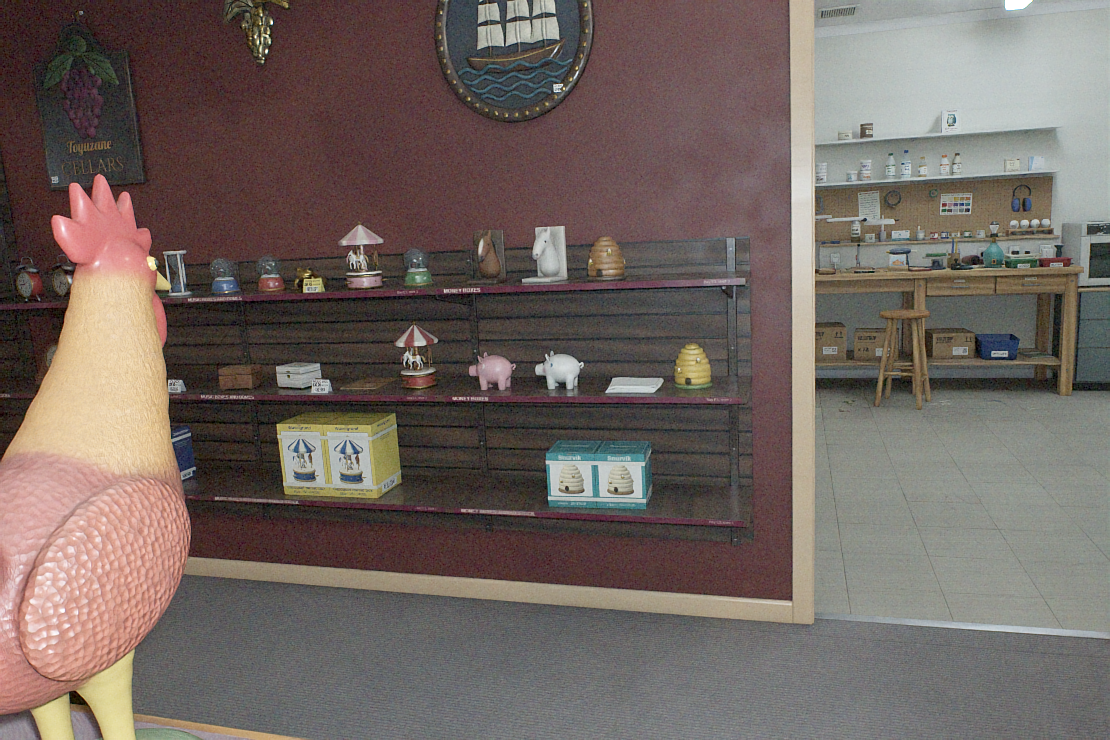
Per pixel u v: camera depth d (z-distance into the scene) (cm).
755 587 257.9
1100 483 364.7
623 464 234.6
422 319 272.1
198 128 282.7
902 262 547.9
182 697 231.3
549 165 251.1
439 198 263.0
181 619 280.5
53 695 61.9
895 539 315.9
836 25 583.2
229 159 281.6
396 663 244.1
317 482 263.8
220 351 296.2
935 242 581.2
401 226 268.4
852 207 606.3
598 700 219.3
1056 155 565.8
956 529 322.2
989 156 577.5
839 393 578.8
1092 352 535.9
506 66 245.5
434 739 206.1
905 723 201.7
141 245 78.4
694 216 241.9
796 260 234.7
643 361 253.9
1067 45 551.9
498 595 282.5
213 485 282.6
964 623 248.1
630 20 236.6
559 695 222.7
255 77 273.1
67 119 294.2
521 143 252.2
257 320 289.4
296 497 264.4
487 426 272.8
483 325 265.9
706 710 212.1
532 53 242.6
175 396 267.9
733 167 236.3
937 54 574.6
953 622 249.2
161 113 285.7
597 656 242.0
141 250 76.4
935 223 592.7
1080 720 198.4
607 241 227.3
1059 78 556.8
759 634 249.5
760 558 255.7
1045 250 533.8
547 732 206.5
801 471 245.5
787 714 208.3
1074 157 563.0
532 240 257.0
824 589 277.1
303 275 266.3
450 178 260.7
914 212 595.2
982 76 569.4
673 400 221.8
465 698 223.7
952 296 542.7
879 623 251.9
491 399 236.6
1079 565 283.7
